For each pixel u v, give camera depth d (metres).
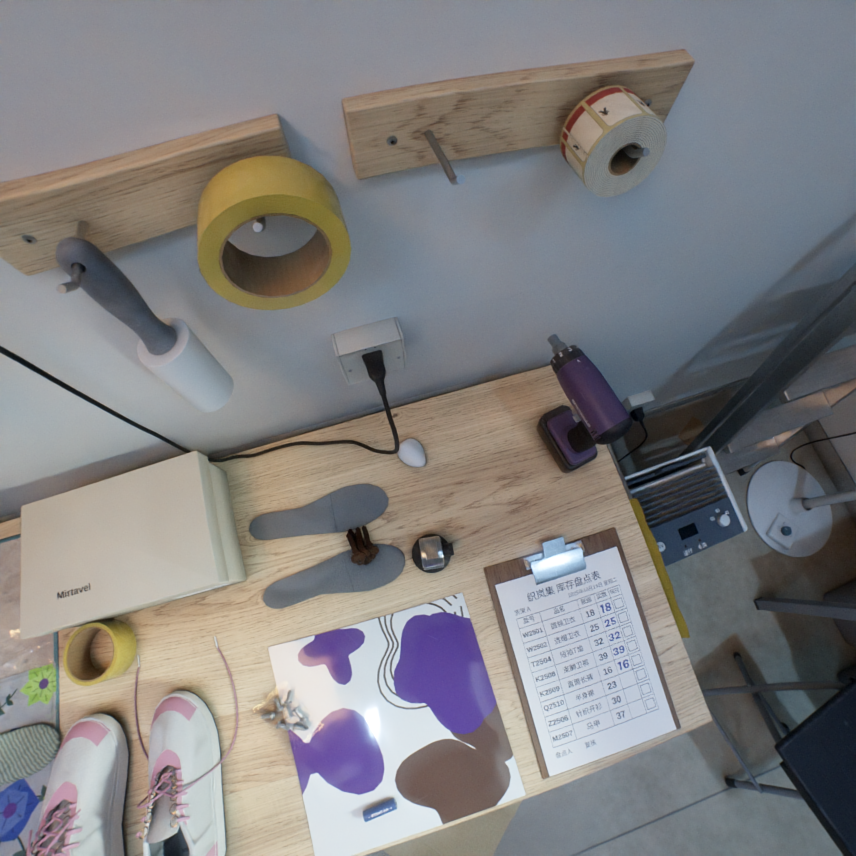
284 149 0.273
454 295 0.535
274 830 0.542
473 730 0.589
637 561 0.672
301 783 0.562
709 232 0.549
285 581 0.659
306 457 0.730
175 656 0.620
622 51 0.285
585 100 0.284
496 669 0.620
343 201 0.352
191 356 0.366
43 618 0.533
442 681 0.613
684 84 0.323
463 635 0.636
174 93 0.232
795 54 0.325
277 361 0.551
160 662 0.616
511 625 0.636
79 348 0.401
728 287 0.739
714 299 0.773
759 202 0.511
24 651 0.616
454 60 0.263
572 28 0.262
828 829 0.829
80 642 0.599
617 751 0.572
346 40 0.234
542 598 0.649
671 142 0.380
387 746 0.581
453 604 0.651
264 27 0.216
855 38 0.330
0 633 0.625
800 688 0.979
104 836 0.514
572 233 0.481
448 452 0.734
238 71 0.232
